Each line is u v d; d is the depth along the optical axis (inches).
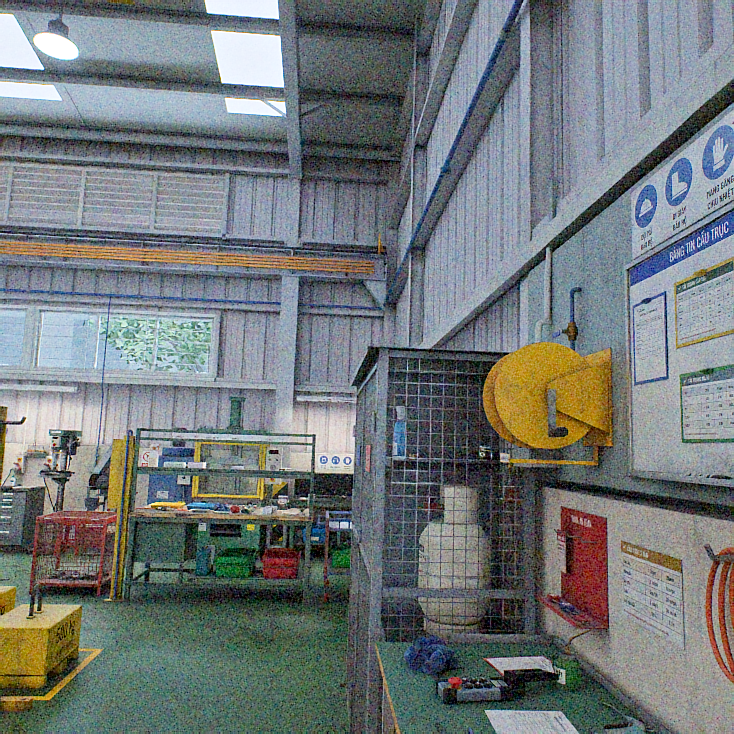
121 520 230.66
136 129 368.78
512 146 141.48
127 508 232.56
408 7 281.66
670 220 60.86
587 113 100.19
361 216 385.83
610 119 91.35
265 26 290.01
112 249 350.38
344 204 386.05
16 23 295.10
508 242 141.69
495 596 91.90
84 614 208.57
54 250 354.21
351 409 369.90
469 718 61.76
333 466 358.20
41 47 272.87
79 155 377.46
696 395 54.75
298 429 366.01
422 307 263.32
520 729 59.65
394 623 101.67
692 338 55.71
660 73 77.73
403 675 72.79
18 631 147.45
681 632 57.42
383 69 318.41
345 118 355.36
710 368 52.55
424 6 280.96
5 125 365.21
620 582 69.52
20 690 144.94
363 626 106.49
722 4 65.69
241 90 332.08
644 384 63.91
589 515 77.89
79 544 256.87
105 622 200.37
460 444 104.87
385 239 385.09
